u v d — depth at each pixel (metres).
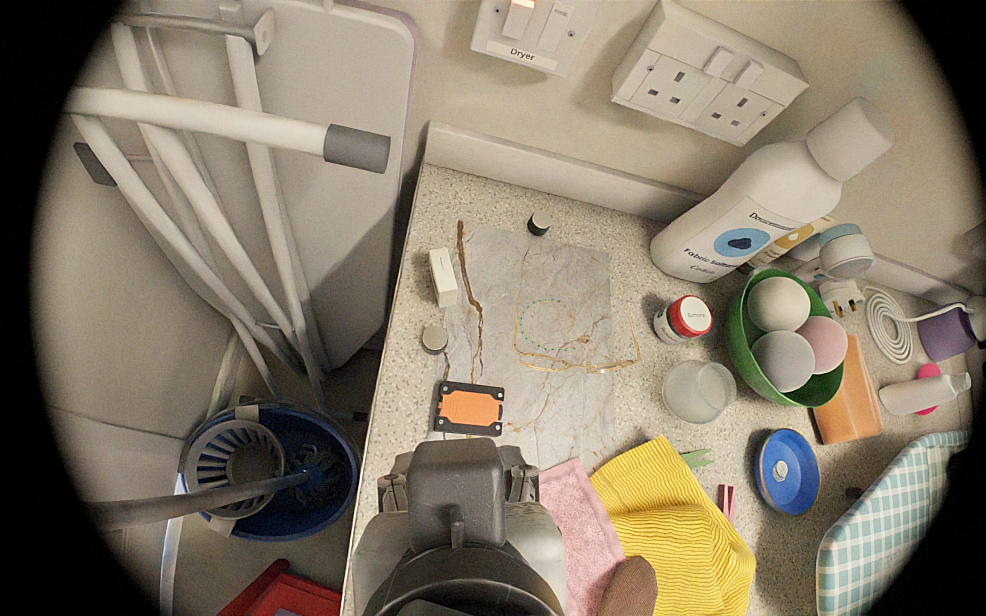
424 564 0.080
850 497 0.474
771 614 0.393
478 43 0.329
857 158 0.316
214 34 0.287
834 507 0.468
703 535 0.354
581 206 0.530
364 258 0.627
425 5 0.325
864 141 0.304
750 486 0.446
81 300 0.488
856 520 0.366
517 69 0.377
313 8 0.300
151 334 0.688
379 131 0.410
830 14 0.293
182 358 0.819
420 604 0.058
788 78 0.320
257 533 0.811
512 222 0.490
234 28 0.285
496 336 0.427
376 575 0.094
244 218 0.548
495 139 0.453
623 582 0.337
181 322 0.795
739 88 0.336
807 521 0.449
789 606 0.401
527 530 0.104
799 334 0.468
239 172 0.467
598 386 0.438
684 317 0.443
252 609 0.649
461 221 0.468
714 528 0.381
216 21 0.282
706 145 0.444
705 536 0.353
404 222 0.629
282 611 0.811
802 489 0.456
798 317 0.449
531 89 0.397
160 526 0.878
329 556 1.017
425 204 0.465
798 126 0.404
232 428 0.852
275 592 0.836
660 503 0.406
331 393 1.178
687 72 0.328
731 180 0.410
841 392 0.497
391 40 0.324
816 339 0.451
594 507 0.366
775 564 0.417
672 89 0.345
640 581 0.343
